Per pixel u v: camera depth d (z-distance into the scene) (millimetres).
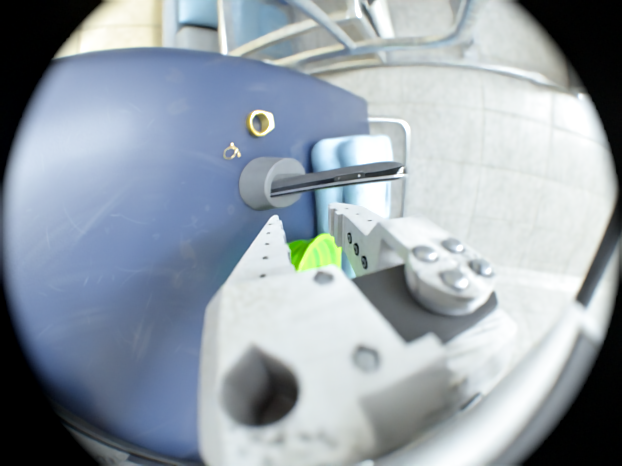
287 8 526
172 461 91
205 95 124
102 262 80
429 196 720
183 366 134
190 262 139
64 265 58
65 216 58
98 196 75
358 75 618
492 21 269
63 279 58
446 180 659
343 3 468
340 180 141
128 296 96
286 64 289
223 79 133
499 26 265
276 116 200
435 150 630
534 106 350
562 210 424
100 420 56
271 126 179
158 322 116
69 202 59
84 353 63
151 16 402
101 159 72
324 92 287
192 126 122
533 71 285
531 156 439
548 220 479
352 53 243
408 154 644
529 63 278
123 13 286
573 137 290
